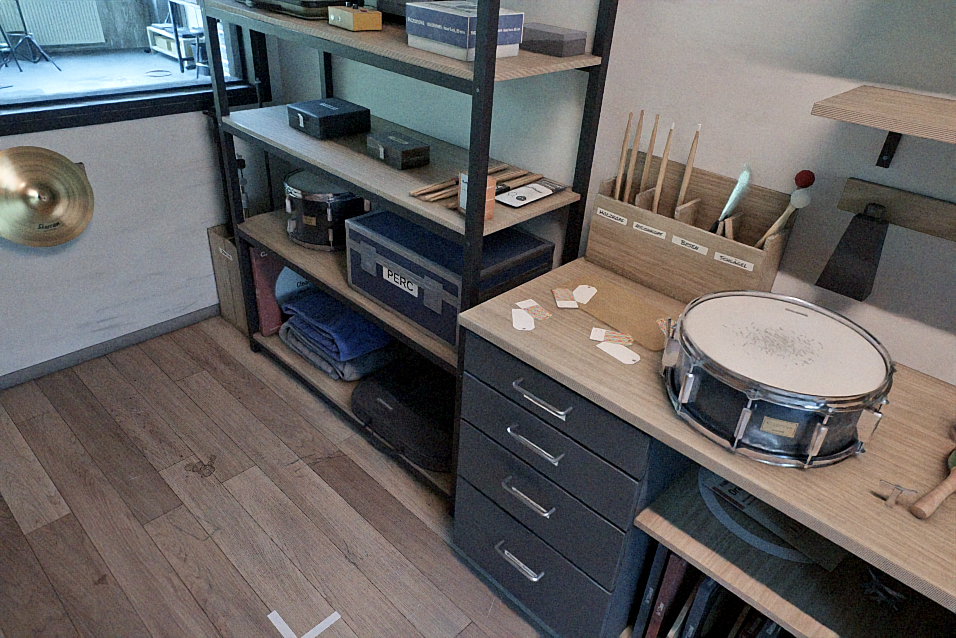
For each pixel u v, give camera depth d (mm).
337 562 2021
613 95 1796
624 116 1794
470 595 1951
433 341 1977
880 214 1423
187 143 2746
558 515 1585
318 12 1960
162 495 2208
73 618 1829
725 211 1578
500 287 1929
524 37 1756
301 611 1877
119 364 2801
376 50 1679
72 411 2536
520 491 1661
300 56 2765
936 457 1246
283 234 2553
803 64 1450
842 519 1098
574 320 1589
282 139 2207
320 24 1912
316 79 2740
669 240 1666
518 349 1474
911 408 1371
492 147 2173
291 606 1889
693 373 1229
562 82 1897
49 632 1793
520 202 1814
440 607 1912
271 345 2811
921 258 1418
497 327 1541
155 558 2000
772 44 1480
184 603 1880
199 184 2852
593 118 1822
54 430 2443
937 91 1306
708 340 1260
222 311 3138
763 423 1170
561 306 1633
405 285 1995
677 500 1490
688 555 1363
